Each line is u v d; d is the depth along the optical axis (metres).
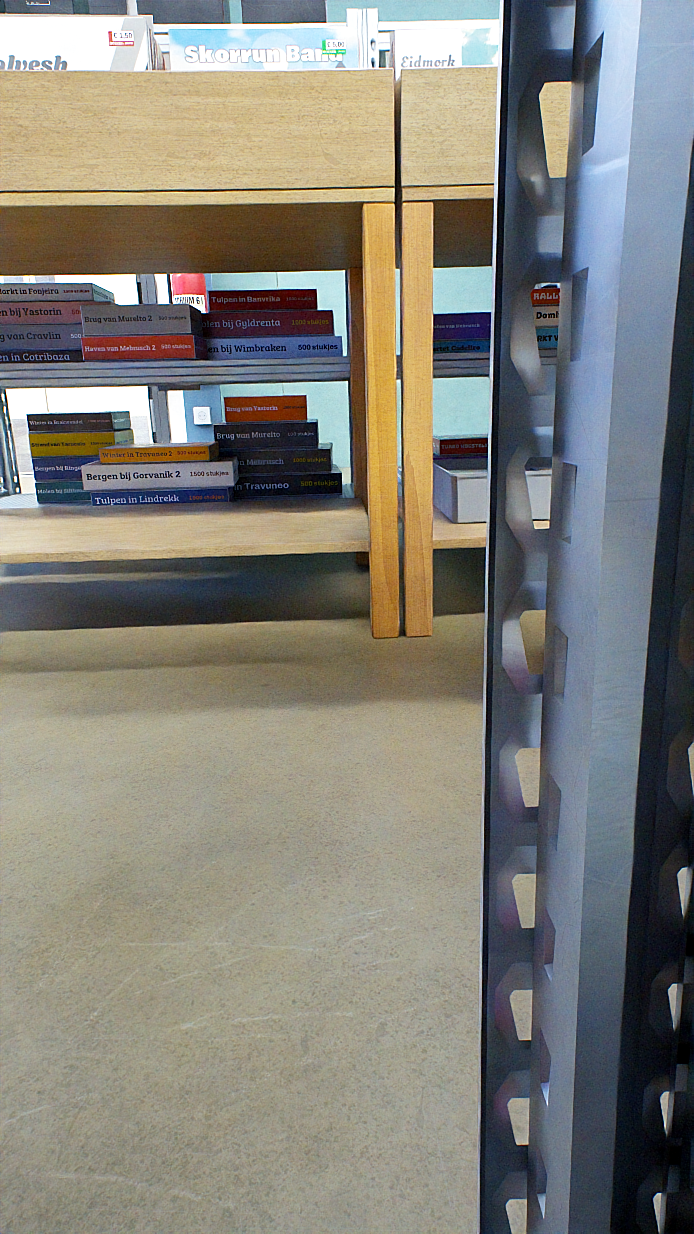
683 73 0.114
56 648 1.284
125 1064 0.480
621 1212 0.219
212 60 1.338
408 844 0.698
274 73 1.062
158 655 1.233
